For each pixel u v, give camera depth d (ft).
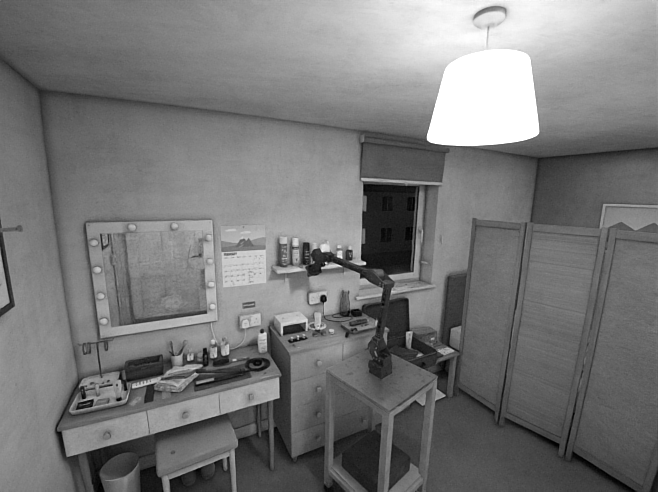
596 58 3.391
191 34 3.119
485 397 8.329
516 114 2.403
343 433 7.131
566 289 6.585
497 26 2.858
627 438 5.824
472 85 2.489
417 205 9.533
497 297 7.840
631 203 8.997
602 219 9.644
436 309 10.036
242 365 6.285
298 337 6.560
